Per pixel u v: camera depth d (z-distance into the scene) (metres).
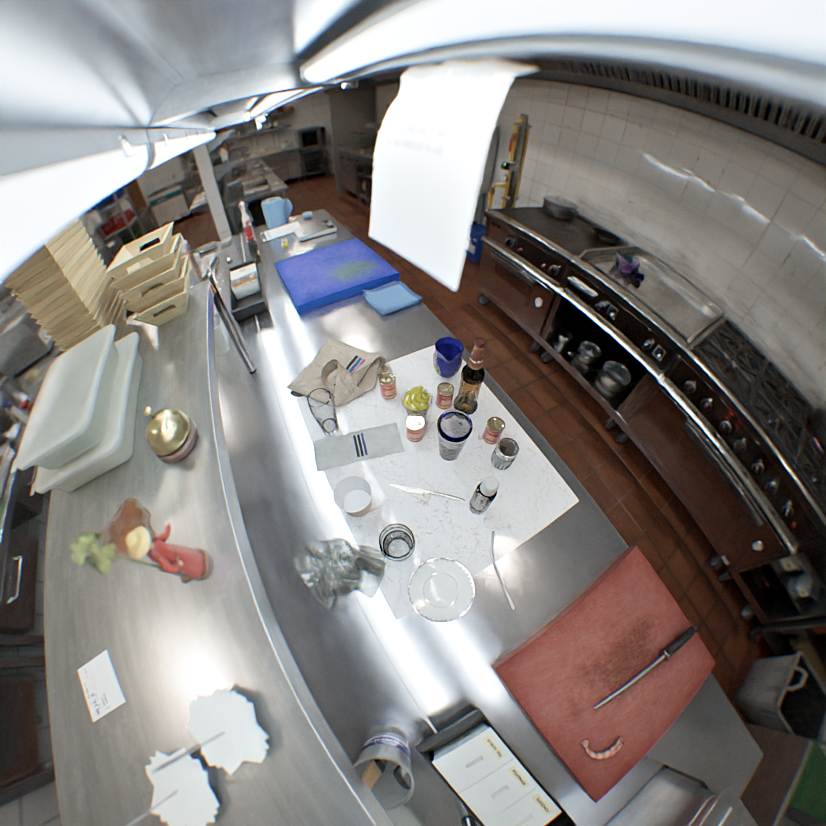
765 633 0.913
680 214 1.433
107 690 0.180
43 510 1.043
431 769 0.410
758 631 0.971
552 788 0.360
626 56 0.062
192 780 0.140
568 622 0.586
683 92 0.842
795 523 0.789
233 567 0.318
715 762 0.311
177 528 0.336
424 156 0.203
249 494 0.788
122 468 0.375
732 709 0.388
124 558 0.204
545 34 0.086
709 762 0.316
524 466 0.877
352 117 3.789
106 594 0.257
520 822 0.277
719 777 0.282
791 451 0.814
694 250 1.476
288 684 0.245
